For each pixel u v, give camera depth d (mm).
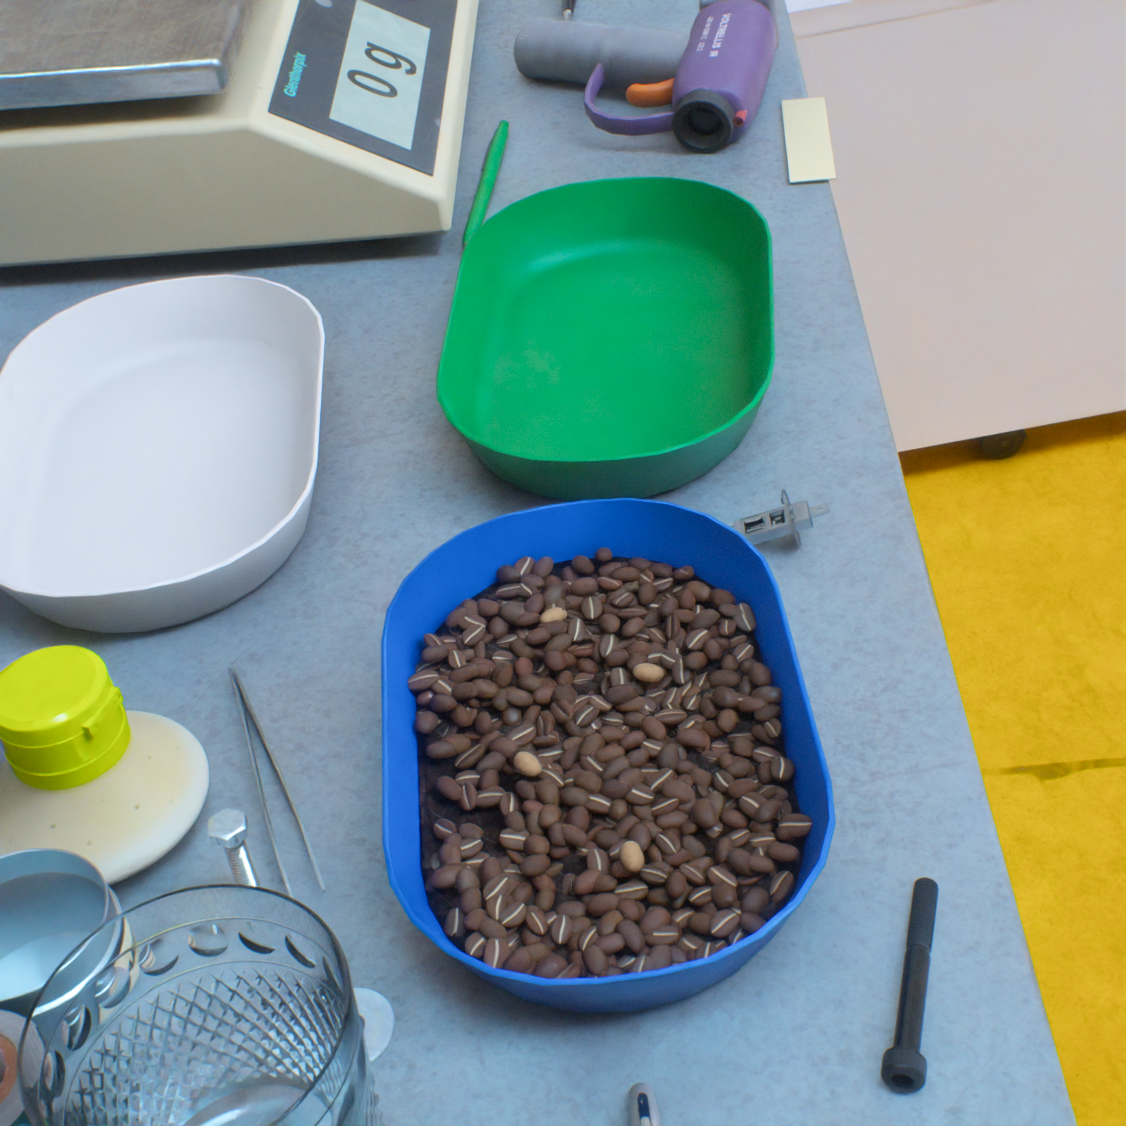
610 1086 551
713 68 973
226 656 718
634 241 910
